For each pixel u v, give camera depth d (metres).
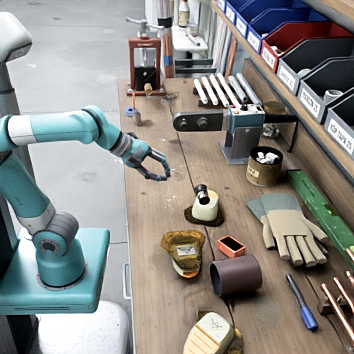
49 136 0.903
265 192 1.205
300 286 0.929
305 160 1.317
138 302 0.873
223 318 0.803
